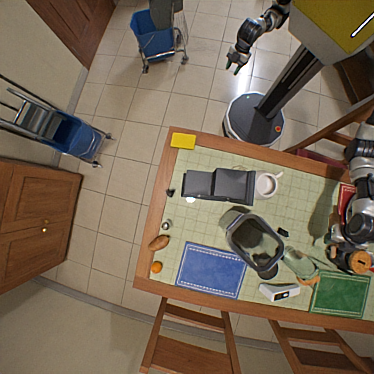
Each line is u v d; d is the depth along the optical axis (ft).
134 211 4.647
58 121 3.403
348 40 1.153
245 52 1.847
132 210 4.652
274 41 4.848
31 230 3.157
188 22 5.044
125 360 2.966
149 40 3.811
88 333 3.331
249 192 1.378
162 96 4.863
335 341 2.132
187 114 4.781
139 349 3.289
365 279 1.932
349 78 4.103
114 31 5.161
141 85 4.929
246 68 4.814
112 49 5.099
